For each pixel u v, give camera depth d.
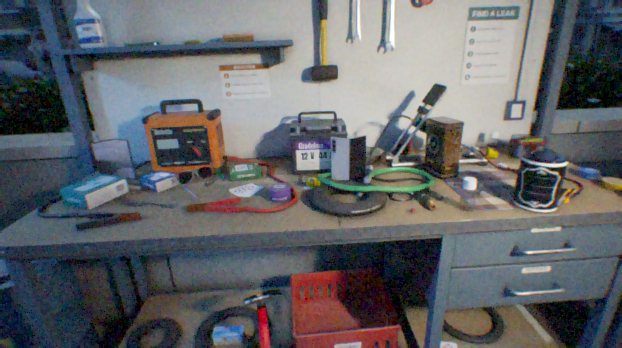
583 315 1.698
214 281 1.713
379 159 1.335
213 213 0.975
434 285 1.022
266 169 1.319
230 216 0.953
